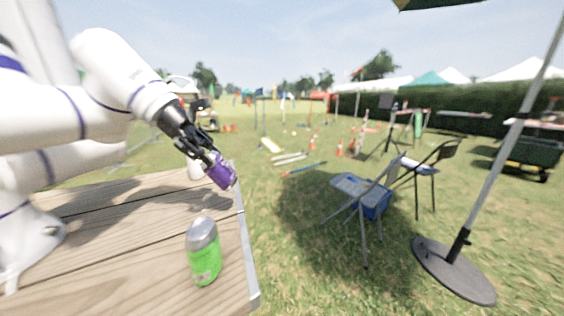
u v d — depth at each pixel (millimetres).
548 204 1663
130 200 503
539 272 982
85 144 387
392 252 1120
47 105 228
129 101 280
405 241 1210
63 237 361
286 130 5401
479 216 1482
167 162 2573
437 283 927
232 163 808
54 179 347
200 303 255
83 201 490
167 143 3619
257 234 1233
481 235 1263
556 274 955
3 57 206
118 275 290
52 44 337
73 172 377
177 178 648
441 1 1175
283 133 4882
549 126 2501
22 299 246
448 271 961
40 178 321
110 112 300
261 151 3214
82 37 241
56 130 238
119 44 275
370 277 958
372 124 7052
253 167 2464
